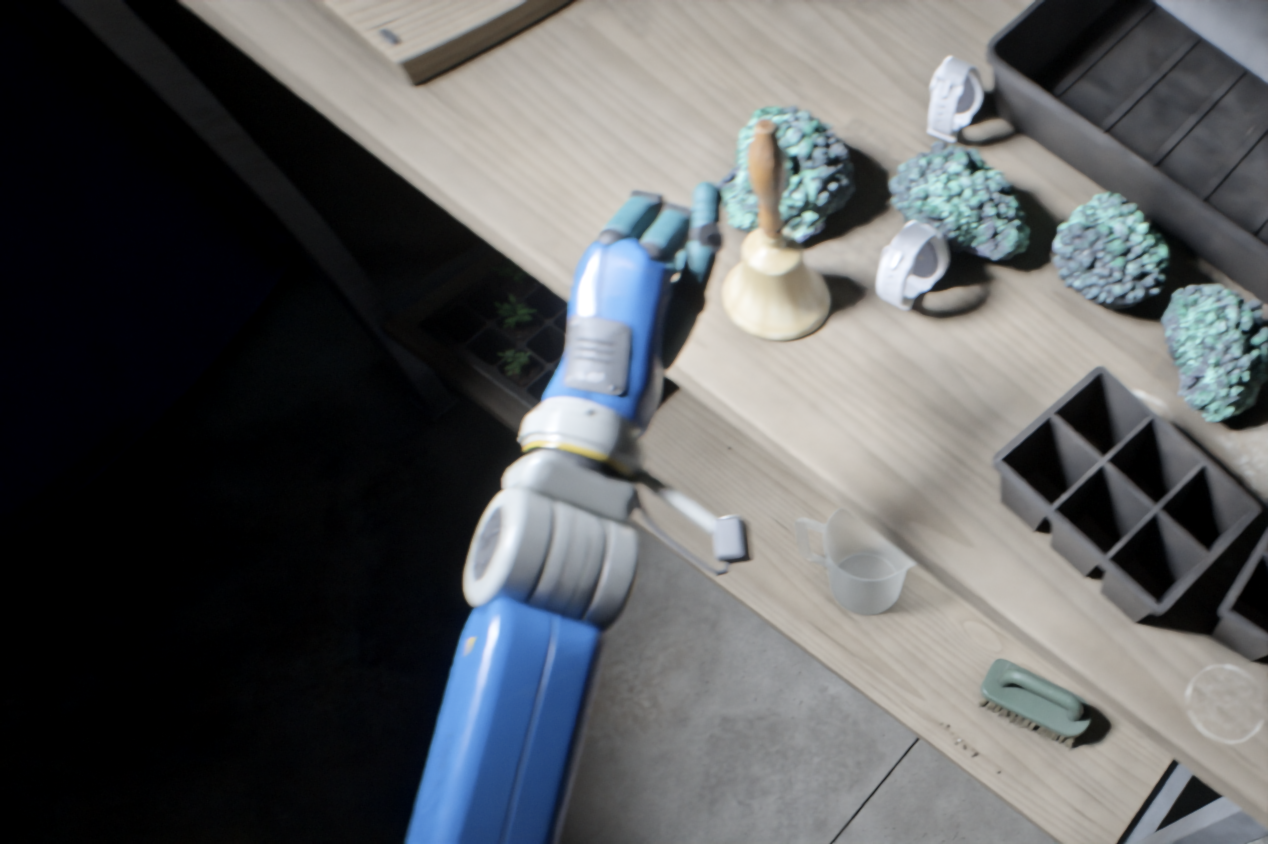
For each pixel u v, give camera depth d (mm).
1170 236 849
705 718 1424
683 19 810
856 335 750
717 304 732
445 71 741
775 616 1288
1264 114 928
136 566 1328
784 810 1408
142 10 1576
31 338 1287
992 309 787
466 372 1299
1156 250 776
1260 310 784
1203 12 929
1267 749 717
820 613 1304
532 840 484
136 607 1312
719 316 729
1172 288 836
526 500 485
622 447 516
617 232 505
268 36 716
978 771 1283
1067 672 719
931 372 755
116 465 1364
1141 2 939
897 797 1450
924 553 707
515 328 1276
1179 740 703
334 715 1314
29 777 1239
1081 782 1311
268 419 1421
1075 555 707
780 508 1339
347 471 1421
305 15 727
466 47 743
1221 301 765
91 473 1341
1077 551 699
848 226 781
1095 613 721
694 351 715
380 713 1327
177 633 1310
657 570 1478
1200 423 797
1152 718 704
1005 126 853
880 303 764
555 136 747
